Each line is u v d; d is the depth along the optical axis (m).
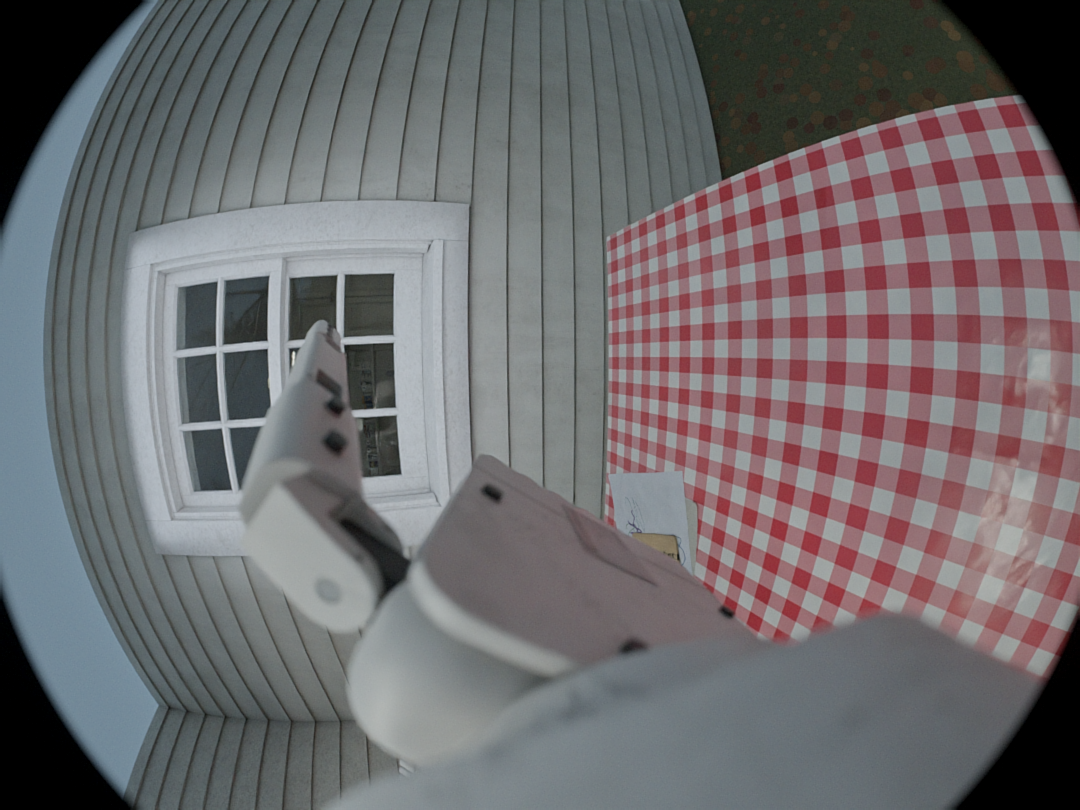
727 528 0.445
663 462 0.575
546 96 0.881
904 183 0.181
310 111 0.639
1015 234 0.092
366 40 0.636
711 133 1.140
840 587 0.279
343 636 0.858
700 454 0.495
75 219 0.343
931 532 0.192
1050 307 0.075
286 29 0.513
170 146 0.470
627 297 0.636
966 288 0.152
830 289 0.289
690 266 0.481
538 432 1.011
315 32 0.559
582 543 0.073
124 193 0.433
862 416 0.269
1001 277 0.117
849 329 0.275
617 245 0.647
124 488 0.555
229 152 0.565
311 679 0.818
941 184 0.145
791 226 0.317
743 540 0.418
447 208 0.821
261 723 0.725
